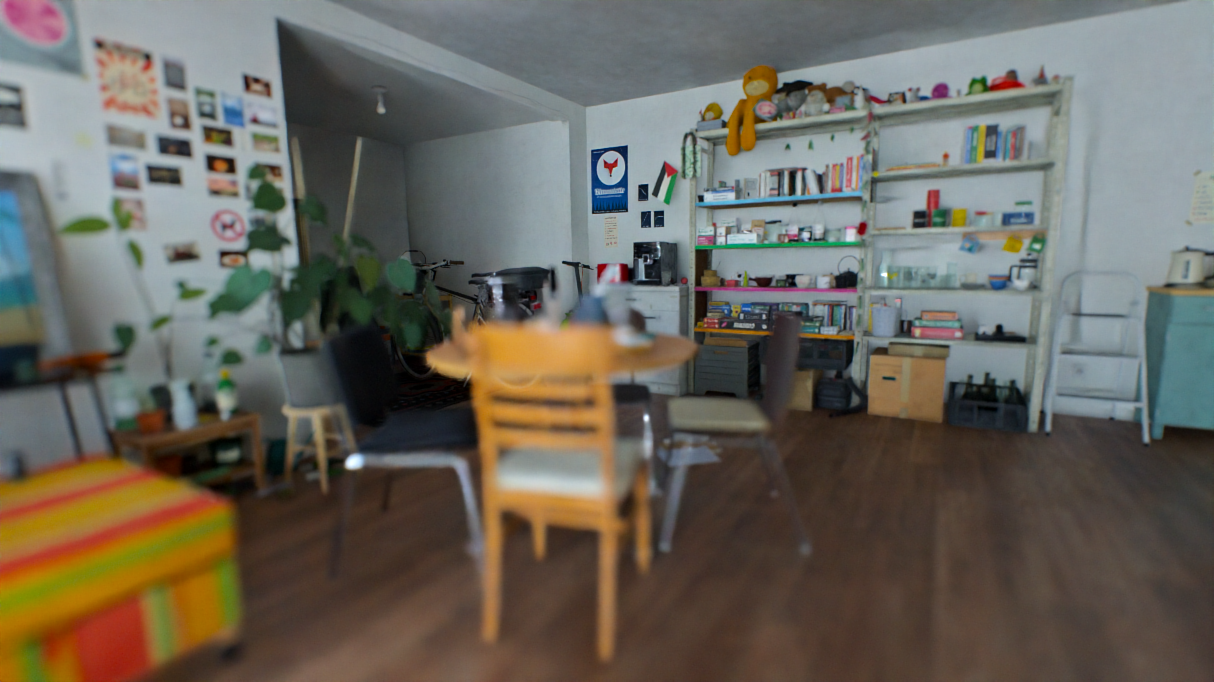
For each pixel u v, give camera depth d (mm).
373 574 1971
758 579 1905
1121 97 3461
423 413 2304
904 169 3620
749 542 2154
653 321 4452
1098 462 2924
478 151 5711
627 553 2087
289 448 2729
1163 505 2416
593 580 1914
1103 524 2255
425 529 2298
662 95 4947
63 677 1237
